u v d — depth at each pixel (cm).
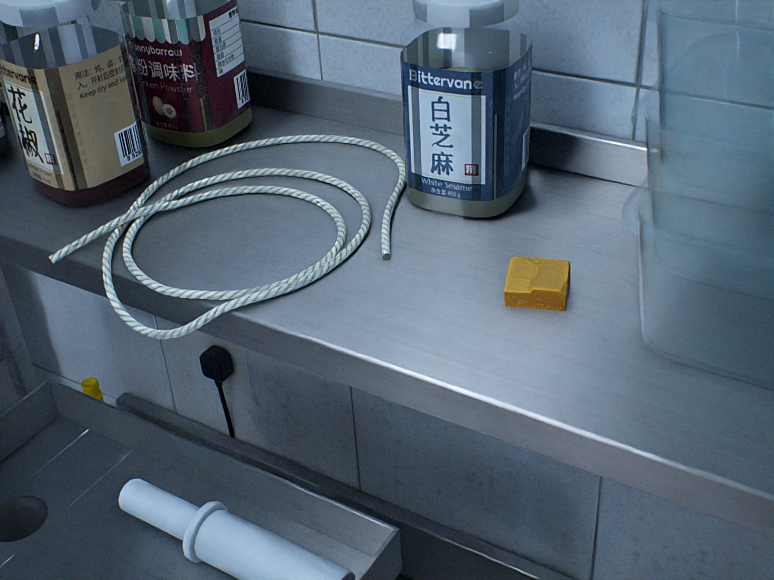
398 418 111.8
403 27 85.0
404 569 121.9
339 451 121.0
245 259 73.1
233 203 80.3
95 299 132.9
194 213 79.3
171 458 91.0
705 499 53.5
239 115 90.2
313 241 74.7
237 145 88.0
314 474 124.4
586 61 77.6
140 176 83.2
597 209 76.4
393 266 71.2
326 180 82.0
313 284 69.8
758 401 57.2
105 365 140.2
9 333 136.2
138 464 92.2
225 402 126.8
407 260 71.8
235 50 87.5
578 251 71.6
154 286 70.0
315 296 68.5
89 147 78.3
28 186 84.8
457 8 67.8
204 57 84.3
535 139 81.8
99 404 93.1
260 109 95.8
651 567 102.4
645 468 54.7
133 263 72.3
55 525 86.3
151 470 91.5
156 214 79.5
